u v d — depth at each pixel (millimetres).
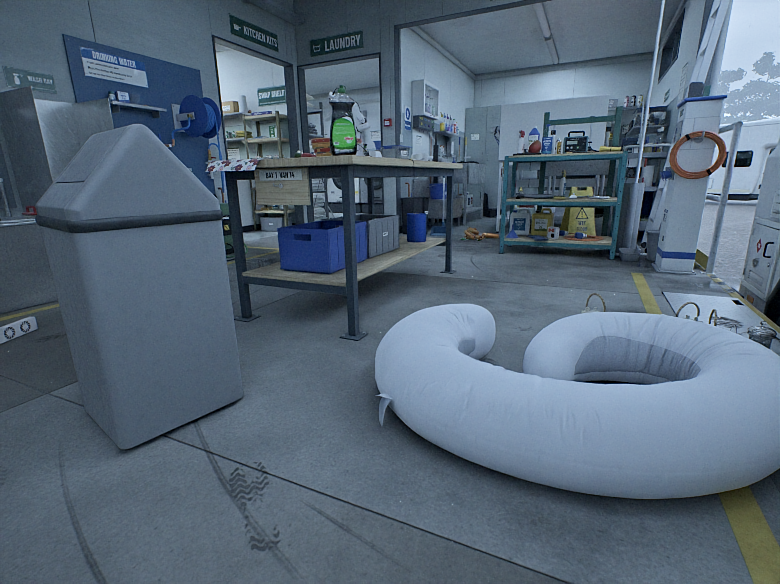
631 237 3639
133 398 1098
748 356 1067
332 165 1732
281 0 5016
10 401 1404
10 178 2845
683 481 842
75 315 1108
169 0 3743
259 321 2153
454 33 5631
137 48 3530
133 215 1029
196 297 1186
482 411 953
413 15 4613
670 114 4704
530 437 897
